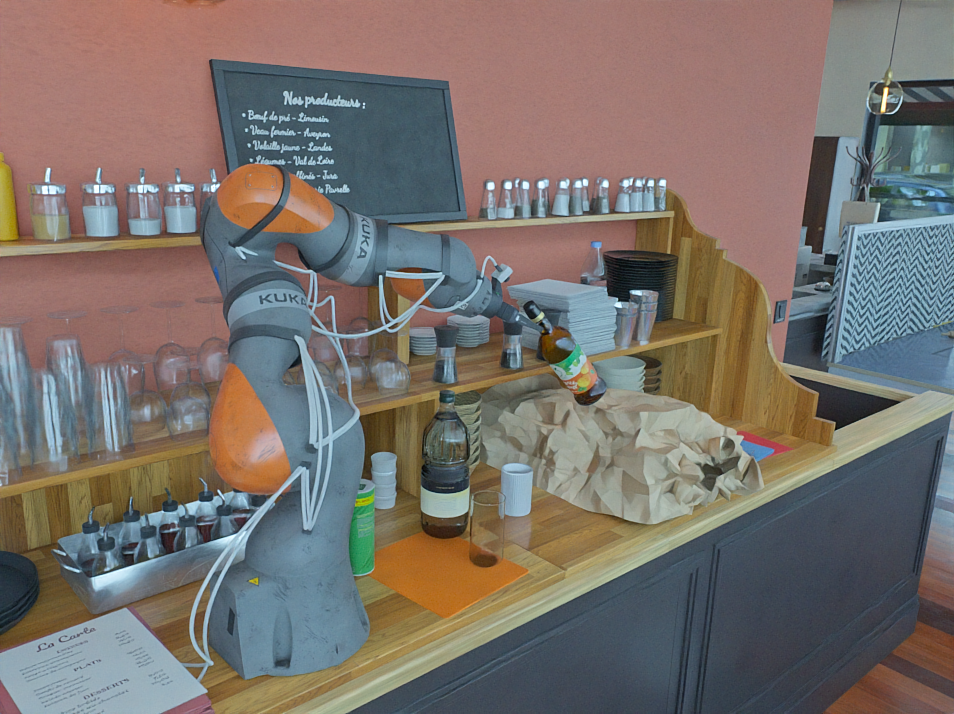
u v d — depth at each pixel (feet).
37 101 5.025
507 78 7.442
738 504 6.764
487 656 5.122
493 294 5.692
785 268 11.579
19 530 5.464
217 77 5.634
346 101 6.315
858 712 9.185
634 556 5.869
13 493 4.312
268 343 4.314
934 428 9.696
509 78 7.458
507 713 5.389
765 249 11.104
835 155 27.033
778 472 7.272
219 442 4.105
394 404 5.881
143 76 5.392
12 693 3.925
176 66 5.515
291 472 4.142
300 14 6.010
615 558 5.811
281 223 4.618
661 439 6.188
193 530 5.788
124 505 5.899
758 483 6.471
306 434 4.139
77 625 4.466
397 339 6.707
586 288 7.239
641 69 8.625
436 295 5.378
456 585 5.234
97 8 5.131
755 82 10.067
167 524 5.647
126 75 5.323
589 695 6.002
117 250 5.522
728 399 8.671
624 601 5.953
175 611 4.878
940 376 13.358
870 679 9.763
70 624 4.724
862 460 8.462
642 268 8.370
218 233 4.675
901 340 15.820
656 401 6.718
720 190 10.086
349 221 4.949
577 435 6.641
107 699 3.900
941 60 25.660
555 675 5.659
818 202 27.710
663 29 8.716
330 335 4.887
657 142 9.070
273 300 4.416
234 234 4.634
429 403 6.191
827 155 27.249
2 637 4.590
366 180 6.411
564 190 8.258
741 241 10.661
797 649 8.418
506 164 7.663
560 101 7.947
